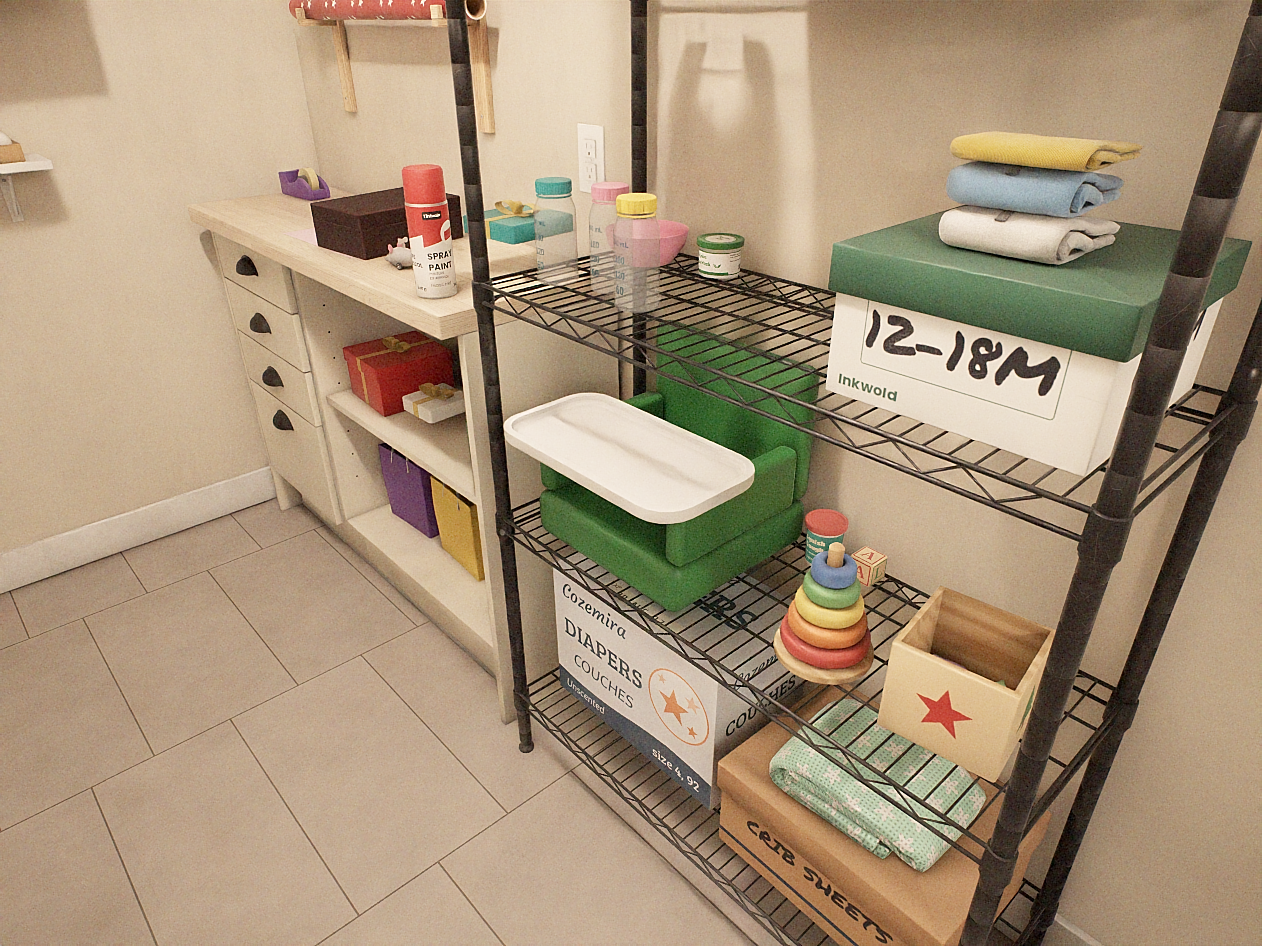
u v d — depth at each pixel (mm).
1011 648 983
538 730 1735
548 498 1318
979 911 881
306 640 1992
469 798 1586
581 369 1526
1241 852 1018
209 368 2319
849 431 1249
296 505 2541
